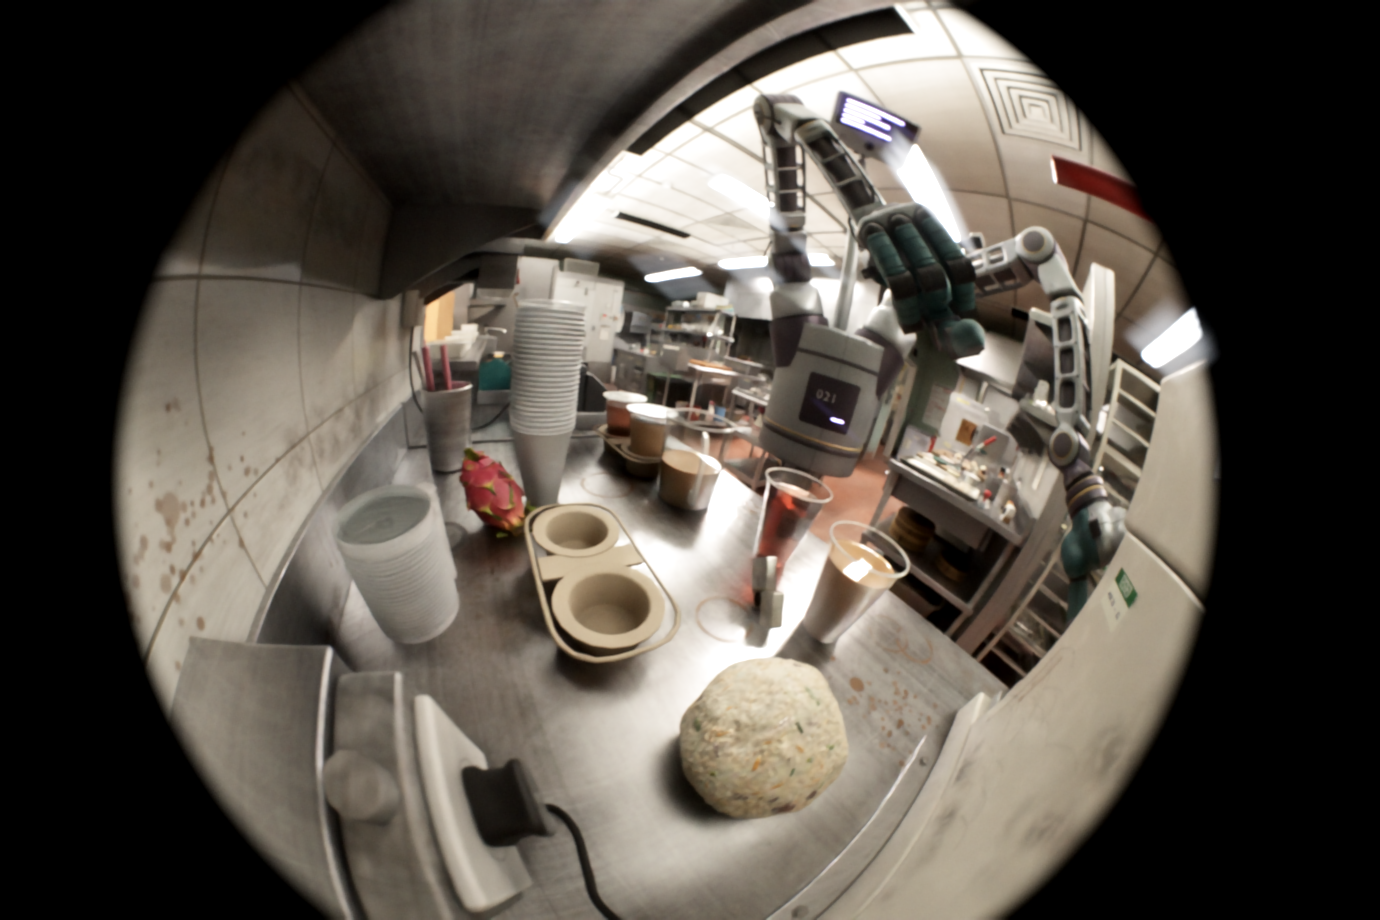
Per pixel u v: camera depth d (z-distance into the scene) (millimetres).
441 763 58
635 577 290
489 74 65
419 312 481
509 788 69
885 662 263
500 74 69
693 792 148
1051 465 649
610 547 324
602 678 229
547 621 223
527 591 299
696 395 4608
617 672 238
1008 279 315
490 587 290
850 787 141
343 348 230
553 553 299
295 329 123
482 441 638
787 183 508
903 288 216
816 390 762
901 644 287
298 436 155
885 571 262
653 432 555
